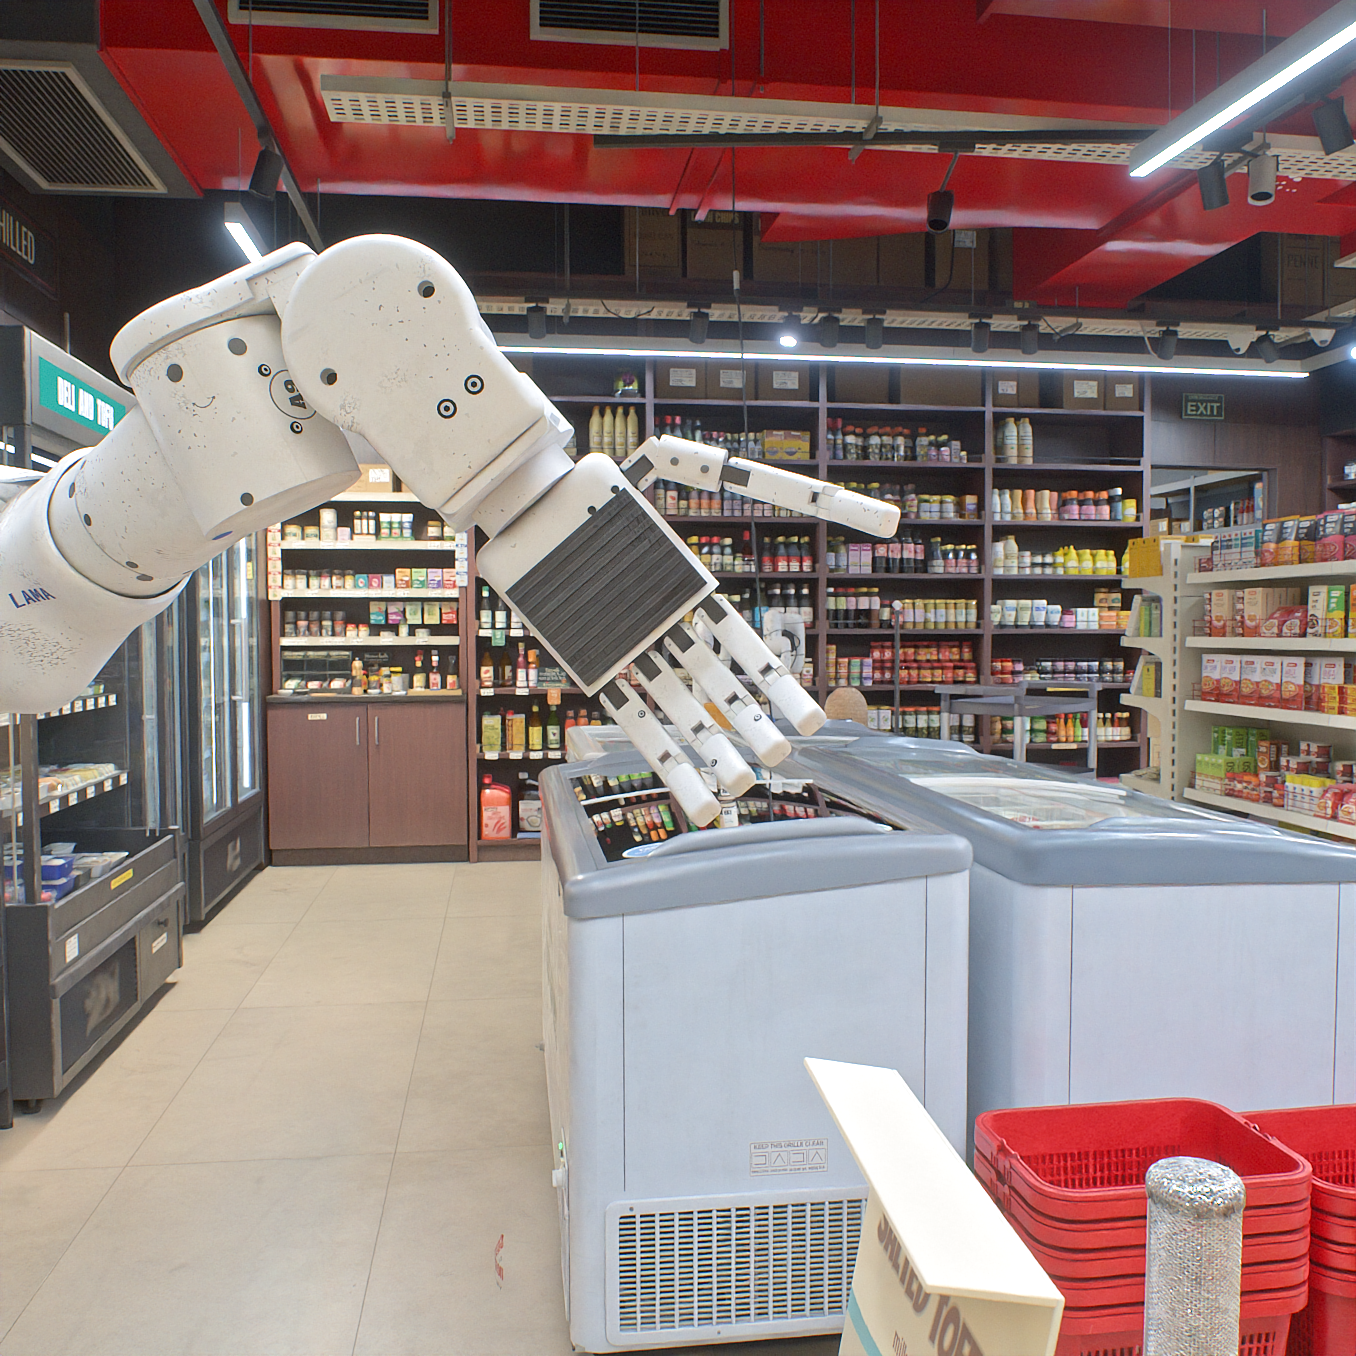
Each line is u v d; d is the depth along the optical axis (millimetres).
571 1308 1985
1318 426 7505
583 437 6864
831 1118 1998
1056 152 3946
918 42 4003
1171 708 4958
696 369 6563
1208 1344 375
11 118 4096
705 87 3974
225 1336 2108
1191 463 7389
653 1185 1961
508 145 4449
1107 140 3746
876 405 6679
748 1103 1978
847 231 5433
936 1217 292
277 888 5840
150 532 581
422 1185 2700
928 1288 258
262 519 578
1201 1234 373
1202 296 7359
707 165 4651
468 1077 3362
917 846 1996
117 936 3523
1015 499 6870
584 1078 1944
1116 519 6949
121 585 622
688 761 559
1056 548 7277
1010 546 6864
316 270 508
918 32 4002
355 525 6511
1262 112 3572
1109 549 7313
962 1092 2037
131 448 566
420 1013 3928
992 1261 273
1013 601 6883
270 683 6499
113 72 3773
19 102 3972
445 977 4339
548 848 2858
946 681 6842
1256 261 7400
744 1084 1976
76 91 3898
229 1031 3743
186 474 542
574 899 1931
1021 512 6864
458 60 3802
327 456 550
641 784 3509
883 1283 371
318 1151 2876
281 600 6502
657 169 4690
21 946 3029
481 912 5345
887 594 7144
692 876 1943
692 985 1957
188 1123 3036
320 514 6682
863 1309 385
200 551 596
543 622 563
